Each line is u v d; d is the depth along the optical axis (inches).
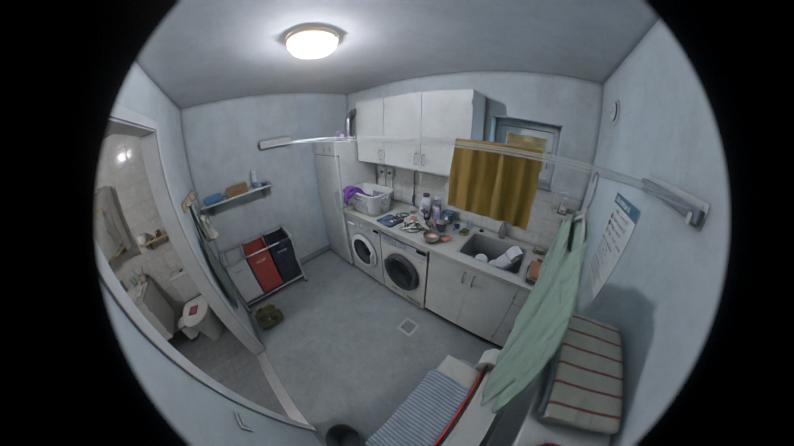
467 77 55.13
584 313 23.12
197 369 10.45
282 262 78.50
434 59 45.27
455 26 25.50
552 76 38.73
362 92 86.58
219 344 46.27
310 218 101.22
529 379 8.82
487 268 51.85
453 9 19.81
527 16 17.09
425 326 71.65
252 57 25.98
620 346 9.54
